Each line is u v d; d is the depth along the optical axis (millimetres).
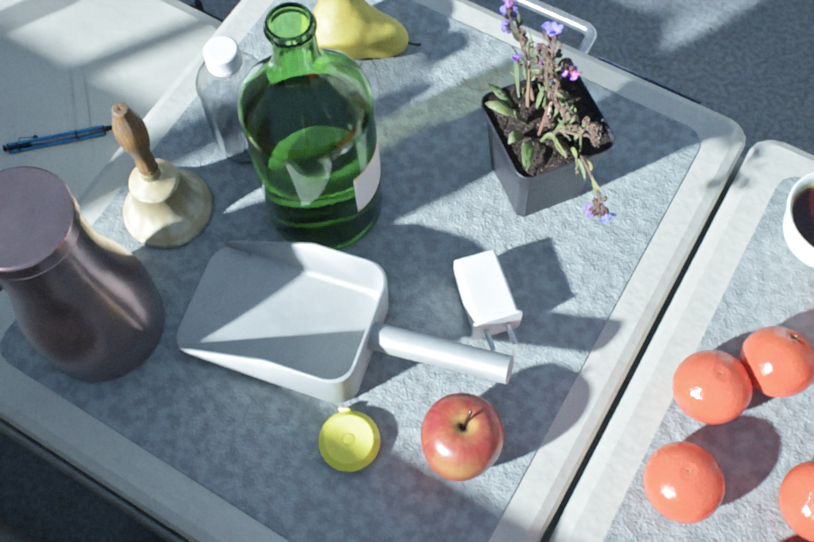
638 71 1674
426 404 788
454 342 747
